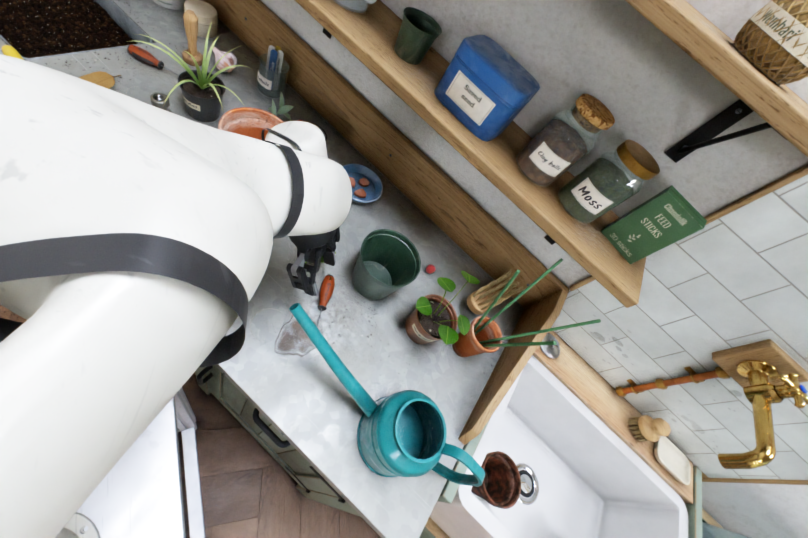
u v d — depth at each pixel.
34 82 0.117
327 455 0.559
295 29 0.884
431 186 0.874
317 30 0.847
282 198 0.273
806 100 0.464
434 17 0.676
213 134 0.223
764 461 0.539
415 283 0.809
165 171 0.114
